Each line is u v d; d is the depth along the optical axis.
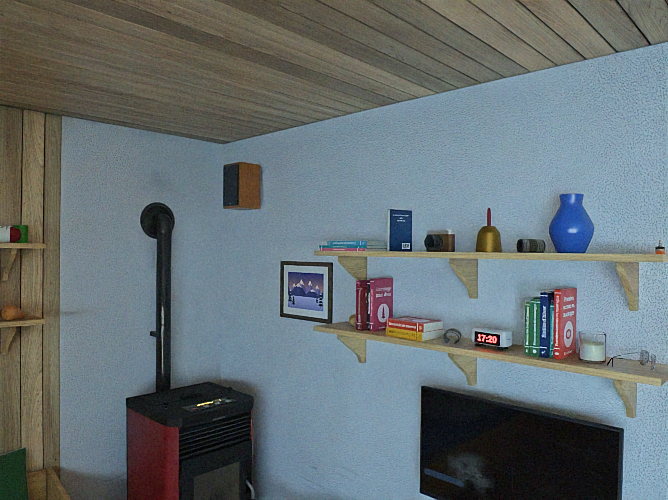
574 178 1.757
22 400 2.407
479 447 1.847
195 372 3.087
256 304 2.970
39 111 2.477
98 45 1.647
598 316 1.700
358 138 2.438
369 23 1.479
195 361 3.086
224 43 1.632
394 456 2.280
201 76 1.949
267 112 2.460
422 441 2.016
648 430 1.593
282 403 2.808
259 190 2.888
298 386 2.719
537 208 1.846
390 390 2.299
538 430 1.699
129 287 2.787
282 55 1.732
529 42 1.594
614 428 1.539
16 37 1.577
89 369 2.634
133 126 2.755
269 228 2.892
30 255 2.431
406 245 2.176
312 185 2.654
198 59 1.772
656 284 1.583
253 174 2.857
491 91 1.970
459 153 2.066
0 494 2.196
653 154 1.590
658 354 1.577
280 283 2.795
